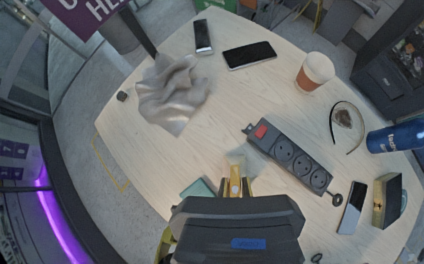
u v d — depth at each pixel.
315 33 1.543
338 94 0.333
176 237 0.101
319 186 0.247
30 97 1.084
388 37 0.673
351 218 0.242
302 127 0.318
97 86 1.534
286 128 0.319
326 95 0.333
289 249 0.061
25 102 0.930
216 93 0.348
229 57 0.360
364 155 0.288
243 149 0.314
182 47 0.392
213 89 0.351
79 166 1.273
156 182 0.304
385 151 0.230
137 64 1.549
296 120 0.322
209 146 0.319
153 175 0.309
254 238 0.073
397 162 0.267
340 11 1.043
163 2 1.889
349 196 0.261
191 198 0.113
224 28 0.402
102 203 1.158
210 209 0.100
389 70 0.786
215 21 0.414
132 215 1.129
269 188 0.290
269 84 0.347
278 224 0.082
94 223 1.078
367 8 0.702
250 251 0.064
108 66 1.602
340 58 1.436
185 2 1.824
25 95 0.962
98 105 1.455
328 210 0.265
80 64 1.722
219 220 0.091
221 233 0.079
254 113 0.331
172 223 0.097
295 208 0.097
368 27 1.023
